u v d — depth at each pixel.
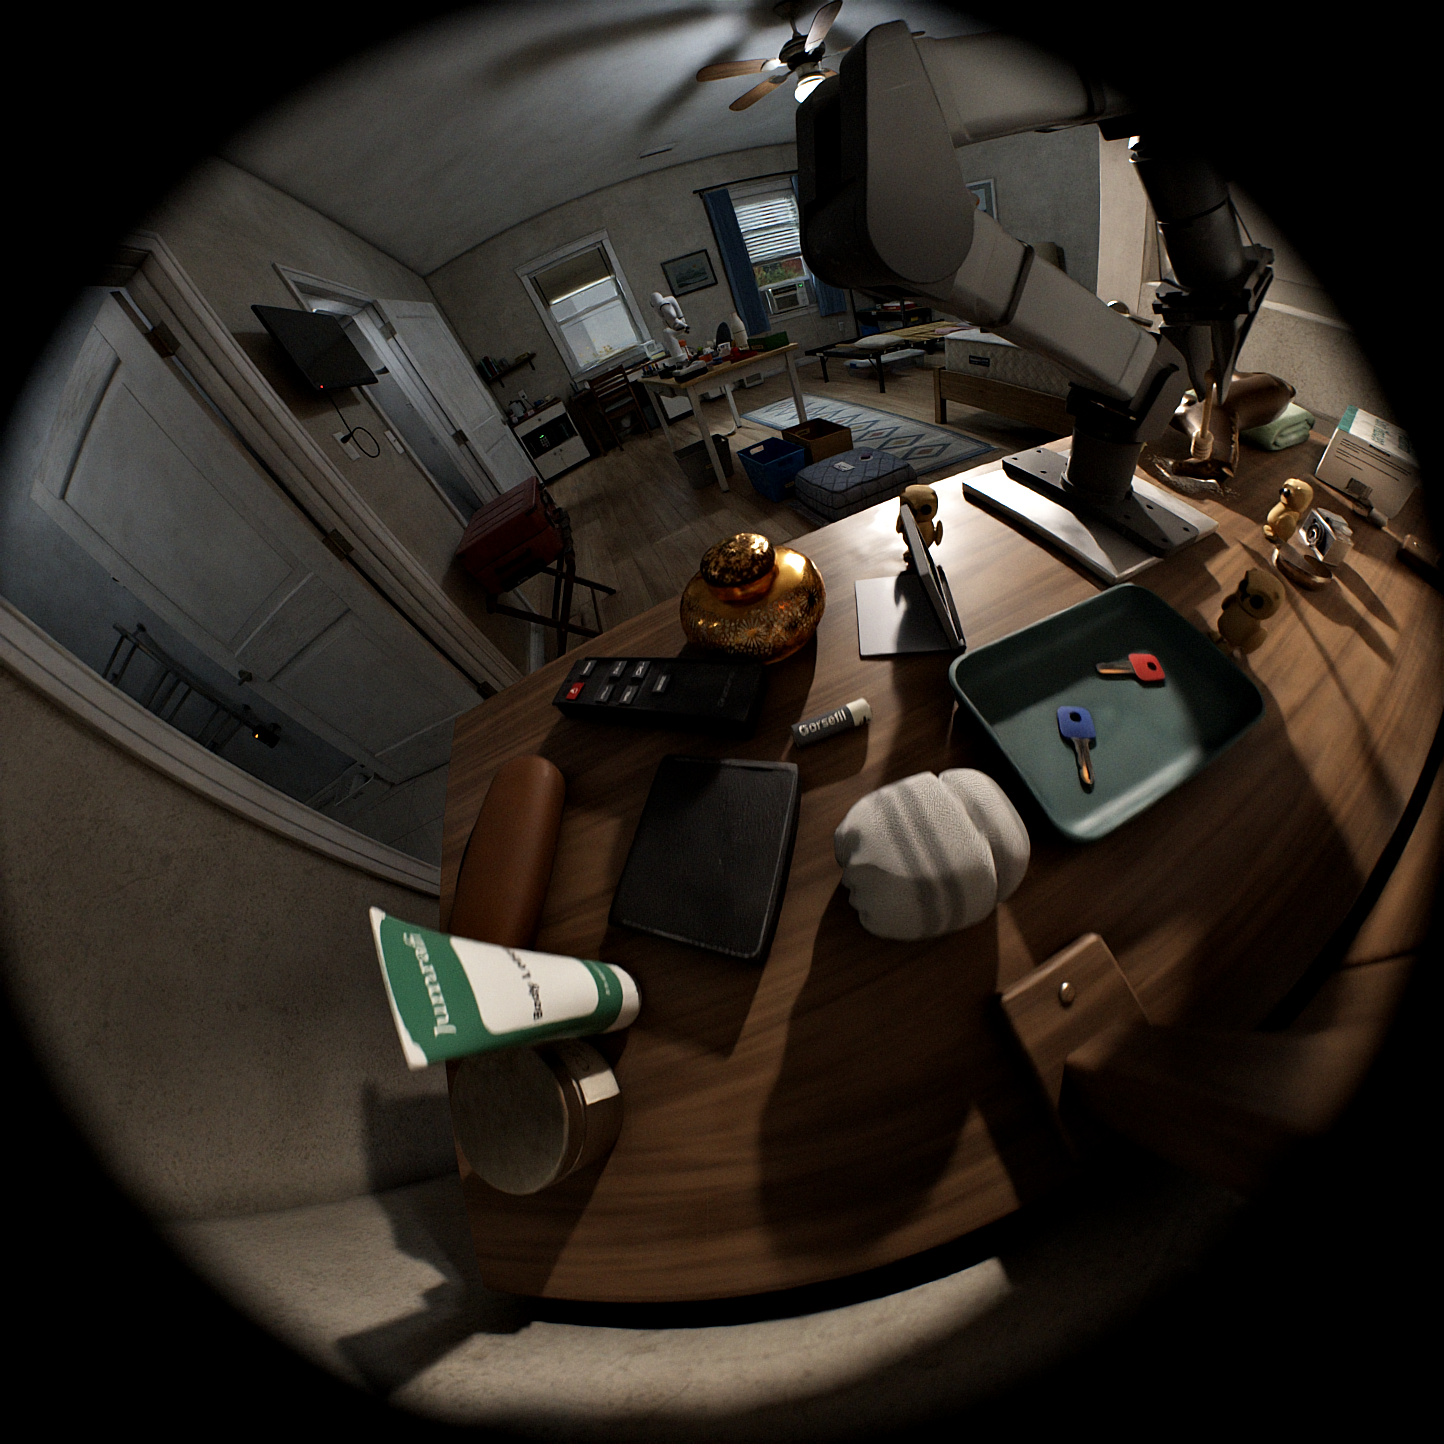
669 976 0.195
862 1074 0.140
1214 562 0.195
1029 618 0.240
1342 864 0.074
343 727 1.473
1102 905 0.138
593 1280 0.101
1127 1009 0.100
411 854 1.533
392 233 1.449
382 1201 0.247
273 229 0.570
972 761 0.205
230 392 0.528
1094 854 0.152
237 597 0.910
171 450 0.522
